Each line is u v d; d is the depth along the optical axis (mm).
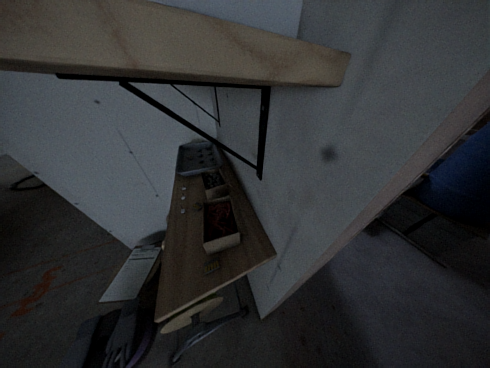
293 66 71
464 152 947
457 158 983
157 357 662
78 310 784
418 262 1108
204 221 295
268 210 281
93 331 566
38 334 700
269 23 76
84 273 939
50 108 490
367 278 996
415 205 1199
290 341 727
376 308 856
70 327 727
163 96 616
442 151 112
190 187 459
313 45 70
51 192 1592
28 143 514
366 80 81
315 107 118
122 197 797
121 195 787
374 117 81
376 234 1317
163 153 758
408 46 63
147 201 885
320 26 99
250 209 388
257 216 371
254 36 57
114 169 695
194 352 681
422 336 760
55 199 1503
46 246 1076
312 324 785
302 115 135
